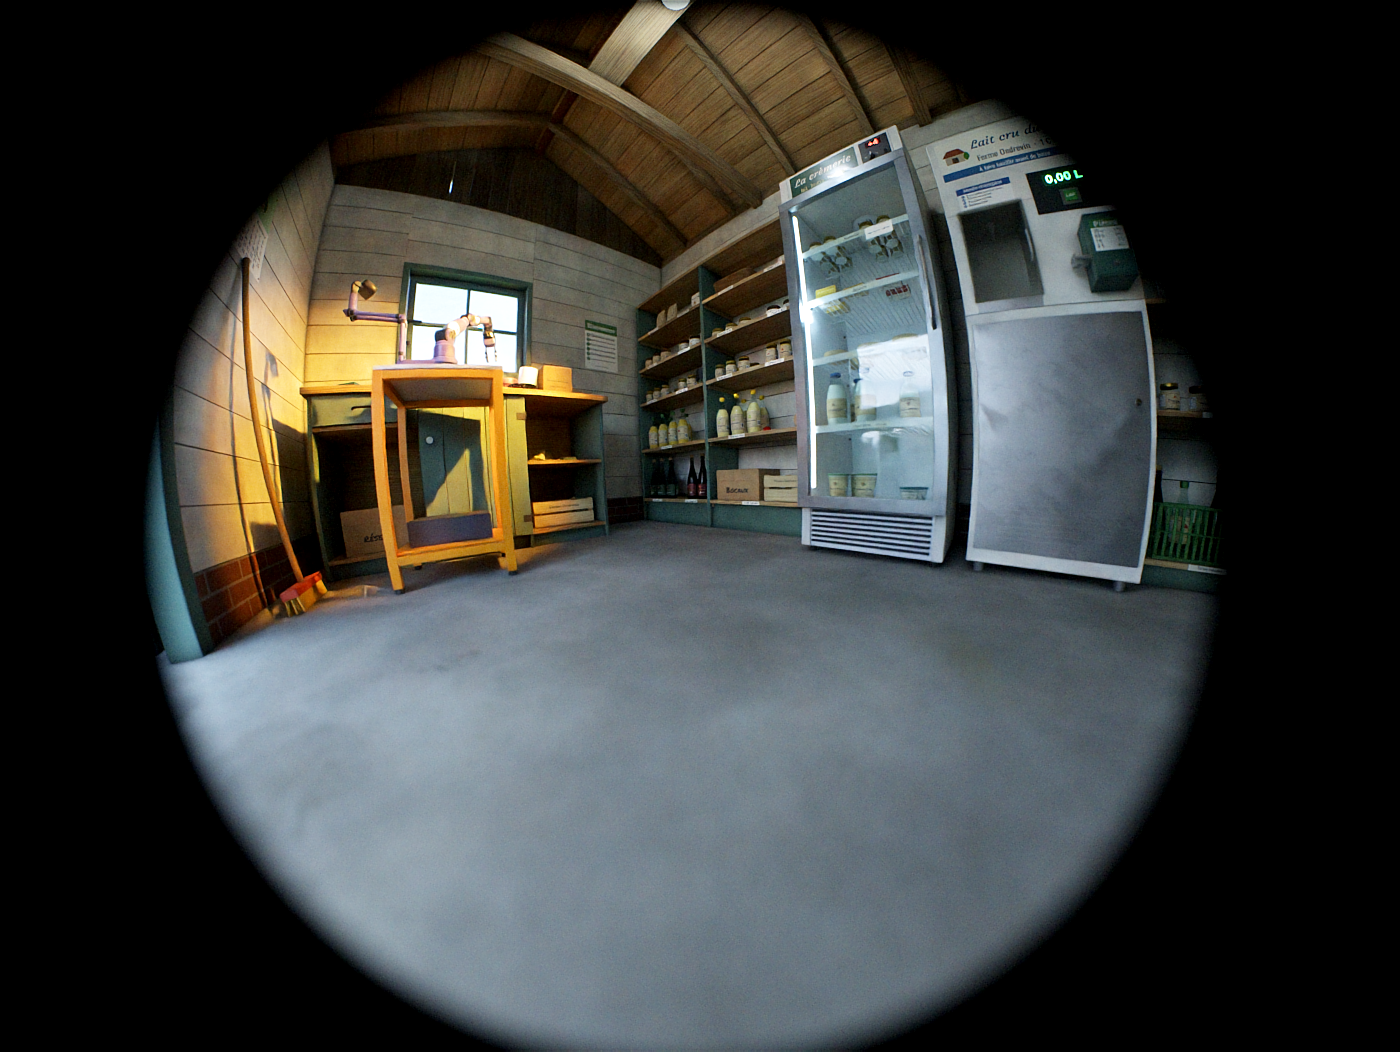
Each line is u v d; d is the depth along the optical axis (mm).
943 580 906
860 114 993
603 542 1838
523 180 1657
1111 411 546
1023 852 155
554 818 262
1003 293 805
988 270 815
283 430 948
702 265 1914
